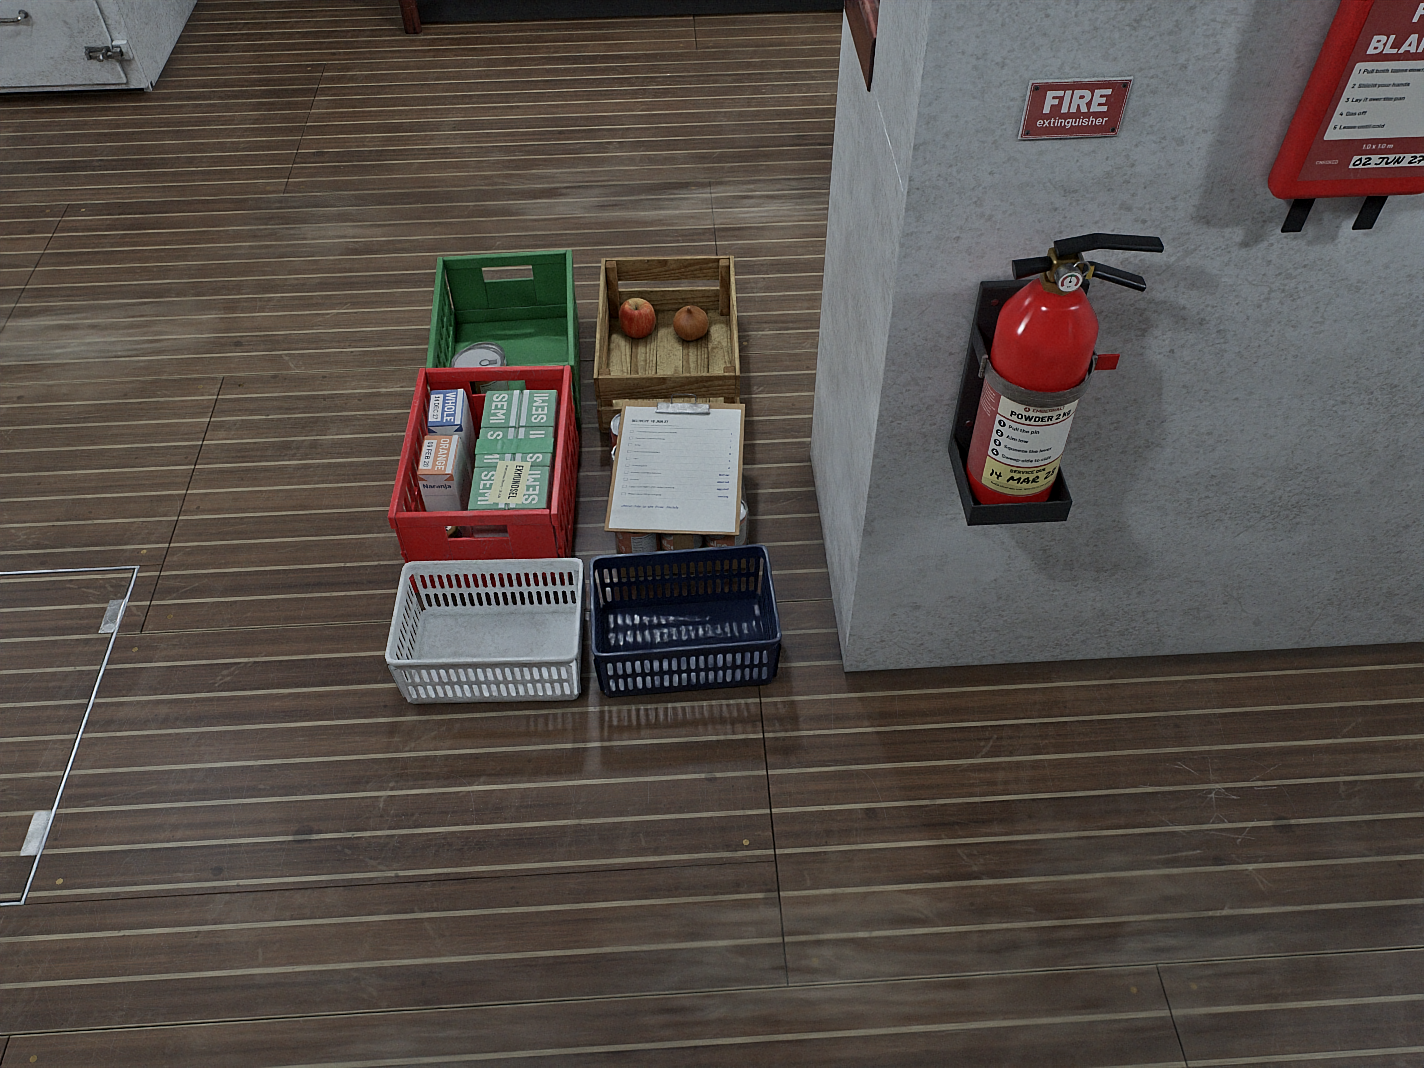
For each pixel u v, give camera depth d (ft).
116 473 7.322
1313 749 6.009
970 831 5.716
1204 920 5.420
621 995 5.203
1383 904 5.468
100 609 6.624
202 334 8.205
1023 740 6.049
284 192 9.364
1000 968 5.277
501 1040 5.079
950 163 4.072
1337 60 3.731
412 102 10.271
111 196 9.329
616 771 5.938
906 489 5.288
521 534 6.333
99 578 6.772
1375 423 5.154
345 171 9.556
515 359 7.981
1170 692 6.238
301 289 8.536
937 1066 5.003
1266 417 5.086
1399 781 5.887
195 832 5.724
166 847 5.673
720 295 8.122
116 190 9.385
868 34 4.662
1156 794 5.844
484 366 7.367
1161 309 4.608
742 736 6.069
